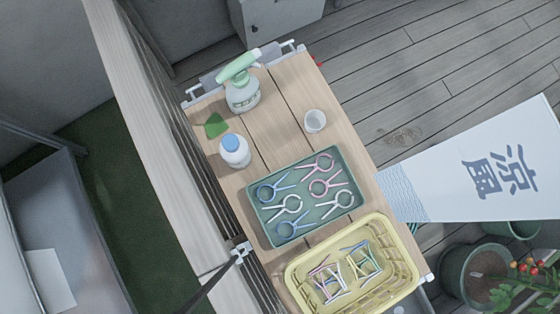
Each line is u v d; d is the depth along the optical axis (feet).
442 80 5.599
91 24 1.923
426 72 5.611
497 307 3.491
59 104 4.790
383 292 2.269
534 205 0.347
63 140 4.593
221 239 1.743
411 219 0.753
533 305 4.079
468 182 0.471
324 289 2.262
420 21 5.785
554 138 0.281
